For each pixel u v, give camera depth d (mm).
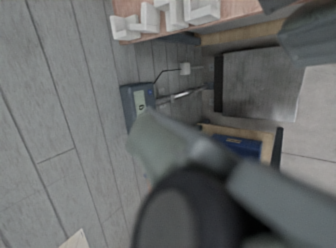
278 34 59
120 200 849
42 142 528
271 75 1078
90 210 708
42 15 486
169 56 1019
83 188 667
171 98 950
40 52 492
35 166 523
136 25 532
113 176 787
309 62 62
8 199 481
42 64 500
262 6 53
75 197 644
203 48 1352
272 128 1256
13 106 460
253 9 405
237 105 1270
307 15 52
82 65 597
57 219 600
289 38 57
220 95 1349
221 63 1259
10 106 457
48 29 502
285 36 58
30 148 505
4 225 482
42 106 515
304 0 358
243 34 1010
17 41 450
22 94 472
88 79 622
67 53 552
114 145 768
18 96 466
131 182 896
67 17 538
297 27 54
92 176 694
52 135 549
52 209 581
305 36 54
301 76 993
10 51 441
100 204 747
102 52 653
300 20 53
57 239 611
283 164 1297
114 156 776
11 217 492
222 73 1280
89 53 611
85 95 622
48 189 561
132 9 606
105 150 730
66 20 537
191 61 1253
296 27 54
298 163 1234
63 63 546
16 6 440
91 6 595
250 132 1188
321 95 1032
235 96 1256
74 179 631
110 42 676
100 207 749
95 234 747
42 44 496
